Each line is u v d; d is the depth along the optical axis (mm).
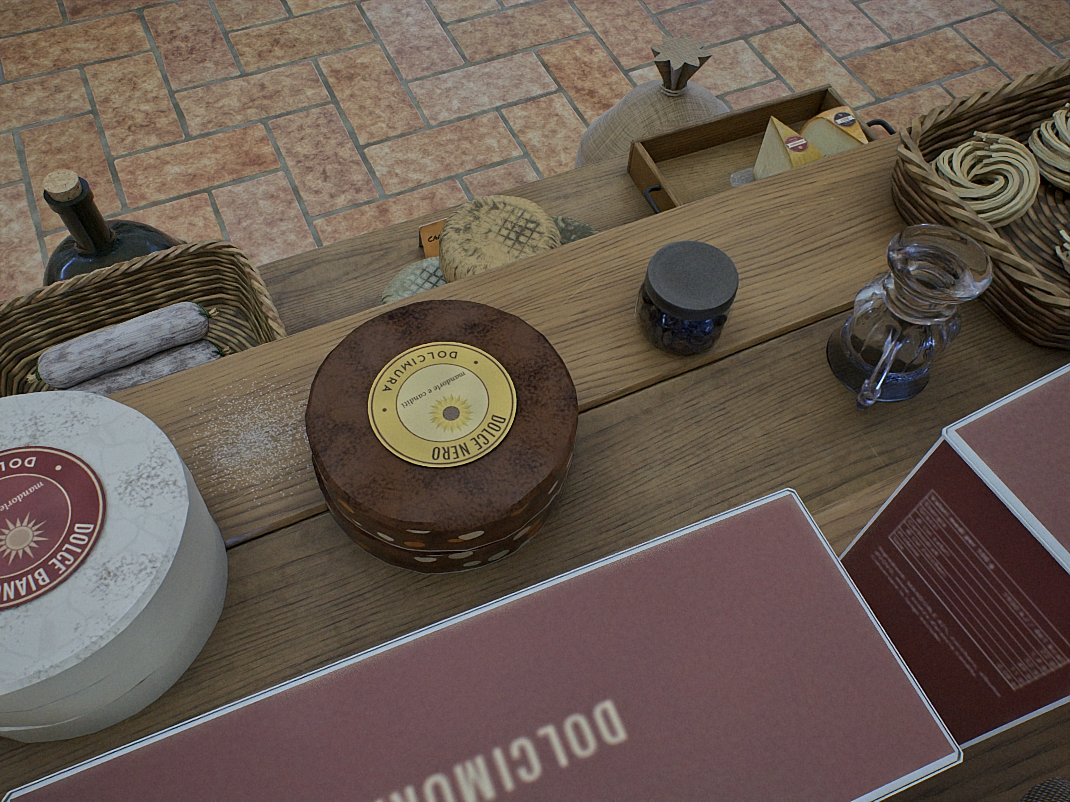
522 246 852
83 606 382
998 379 572
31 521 400
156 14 2007
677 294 536
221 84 1887
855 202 655
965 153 633
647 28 2033
